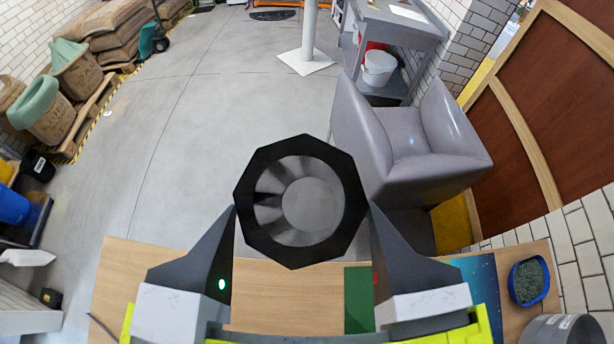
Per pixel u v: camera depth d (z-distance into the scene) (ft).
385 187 2.690
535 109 2.965
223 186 4.957
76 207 4.189
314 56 7.616
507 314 1.413
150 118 5.799
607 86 1.484
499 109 3.995
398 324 0.262
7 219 2.804
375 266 0.369
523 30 2.811
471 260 1.674
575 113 2.098
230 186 4.972
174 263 0.314
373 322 1.419
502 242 2.685
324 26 9.112
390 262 0.310
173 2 8.364
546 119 2.725
